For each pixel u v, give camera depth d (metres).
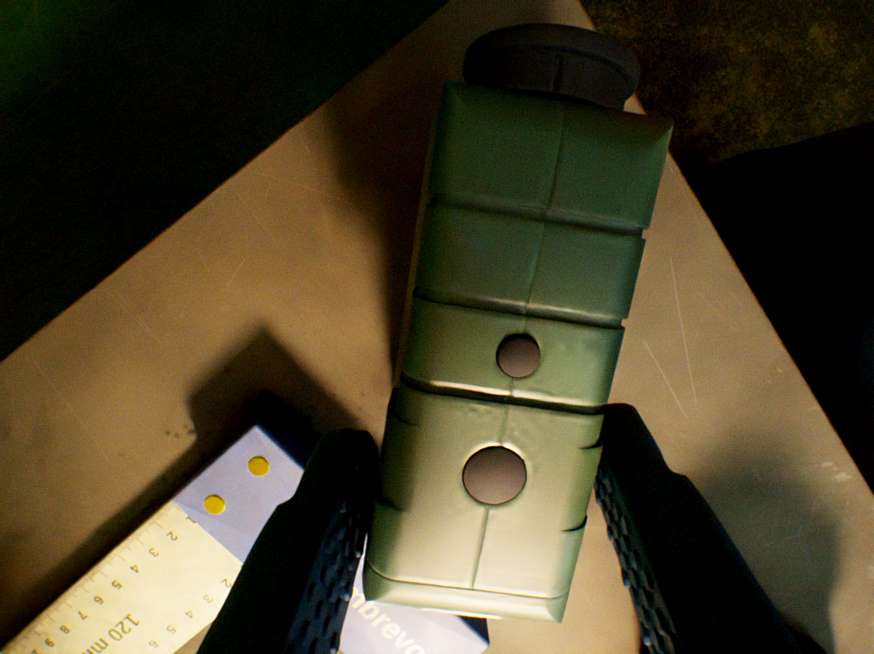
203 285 0.137
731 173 0.595
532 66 0.064
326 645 0.065
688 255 0.139
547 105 0.062
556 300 0.065
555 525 0.073
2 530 0.152
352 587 0.076
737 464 0.154
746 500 0.156
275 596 0.060
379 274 0.138
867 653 0.171
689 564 0.054
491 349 0.067
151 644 0.152
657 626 0.054
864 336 0.327
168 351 0.141
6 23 0.212
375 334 0.142
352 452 0.087
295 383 0.144
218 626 0.057
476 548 0.073
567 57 0.063
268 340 0.141
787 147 0.552
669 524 0.060
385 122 0.130
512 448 0.070
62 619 0.150
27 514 0.151
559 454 0.070
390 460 0.072
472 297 0.066
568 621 0.164
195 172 0.471
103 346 0.140
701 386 0.148
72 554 0.154
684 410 0.149
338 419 0.147
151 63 0.298
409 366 0.069
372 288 0.139
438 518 0.072
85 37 0.249
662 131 0.062
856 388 0.336
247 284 0.138
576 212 0.063
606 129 0.062
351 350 0.142
